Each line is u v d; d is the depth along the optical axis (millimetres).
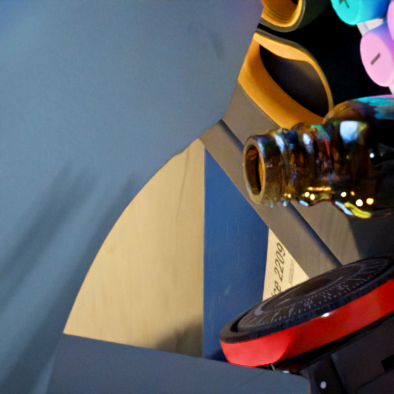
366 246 400
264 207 471
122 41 115
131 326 814
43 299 103
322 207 421
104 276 759
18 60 99
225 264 745
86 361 188
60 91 104
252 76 415
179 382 176
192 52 131
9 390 100
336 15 364
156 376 179
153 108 120
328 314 332
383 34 305
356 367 332
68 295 106
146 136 118
